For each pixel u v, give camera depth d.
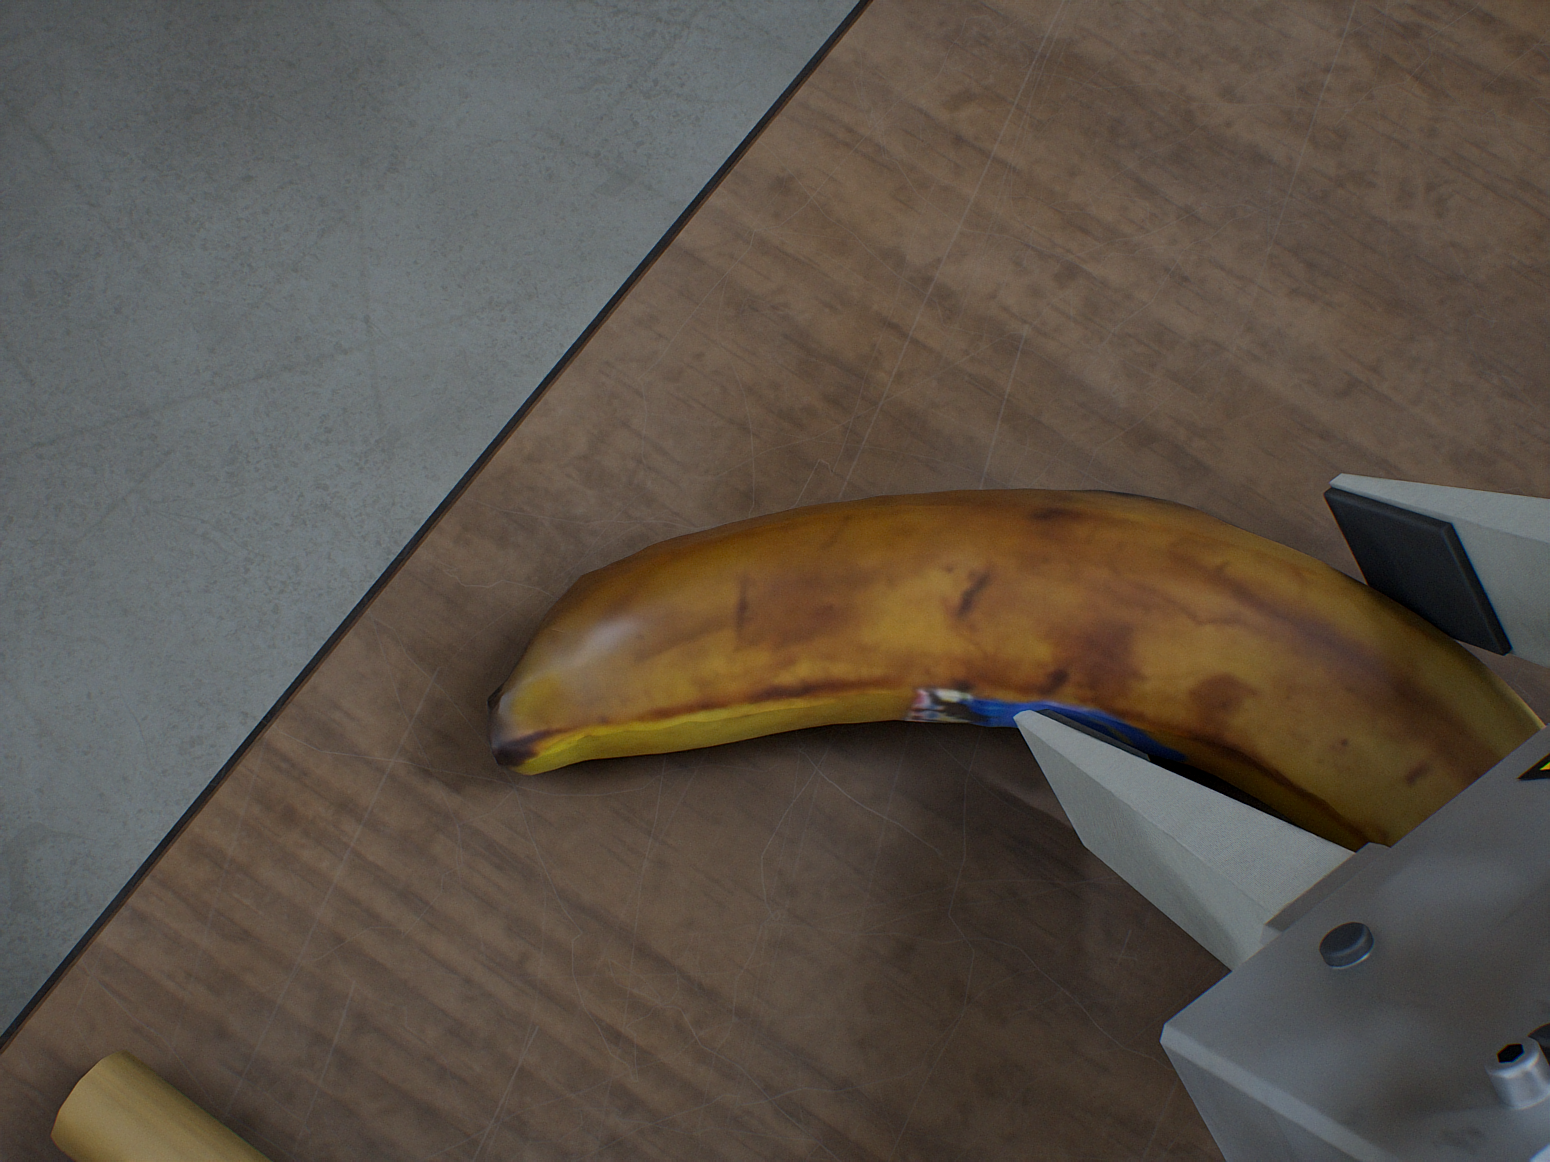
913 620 0.528
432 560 0.565
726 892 0.542
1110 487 0.569
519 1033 0.533
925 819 0.546
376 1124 0.528
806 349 0.580
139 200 1.451
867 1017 0.533
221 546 1.386
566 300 1.429
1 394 1.415
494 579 0.564
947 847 0.544
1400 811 0.521
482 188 1.451
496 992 0.536
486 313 1.427
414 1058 0.532
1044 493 0.540
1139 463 0.571
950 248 0.587
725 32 1.480
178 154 1.459
